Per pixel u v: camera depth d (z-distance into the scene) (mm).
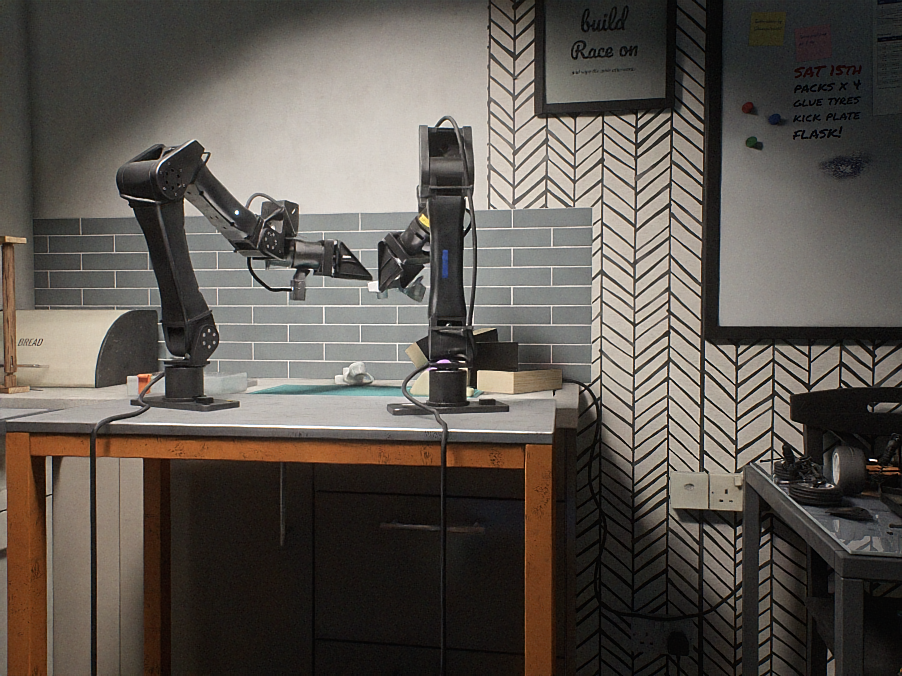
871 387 1681
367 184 1928
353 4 1919
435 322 1163
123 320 1826
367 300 1935
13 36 2022
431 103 1894
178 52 2003
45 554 1114
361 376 1792
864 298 1728
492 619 1425
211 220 1312
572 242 1843
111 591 1556
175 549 1530
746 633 1665
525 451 974
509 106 1861
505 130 1865
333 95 1936
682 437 1818
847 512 1225
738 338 1770
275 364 1983
